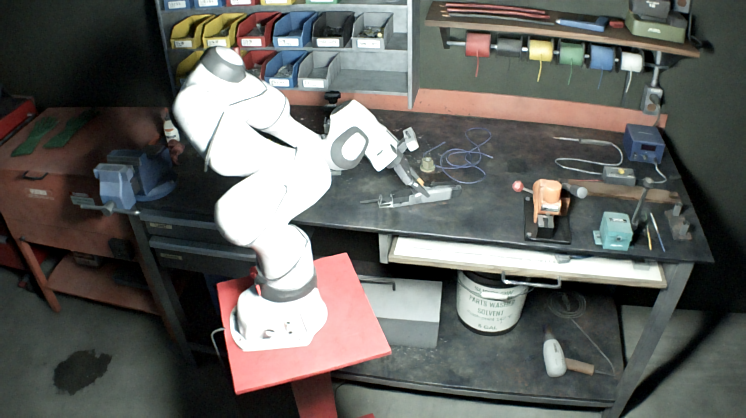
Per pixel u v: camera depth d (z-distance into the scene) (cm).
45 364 213.0
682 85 169.4
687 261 130.7
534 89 184.3
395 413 198.4
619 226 133.0
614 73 173.6
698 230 139.9
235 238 93.7
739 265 208.7
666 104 175.3
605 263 149.0
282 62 194.4
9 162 184.9
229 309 123.5
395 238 161.0
